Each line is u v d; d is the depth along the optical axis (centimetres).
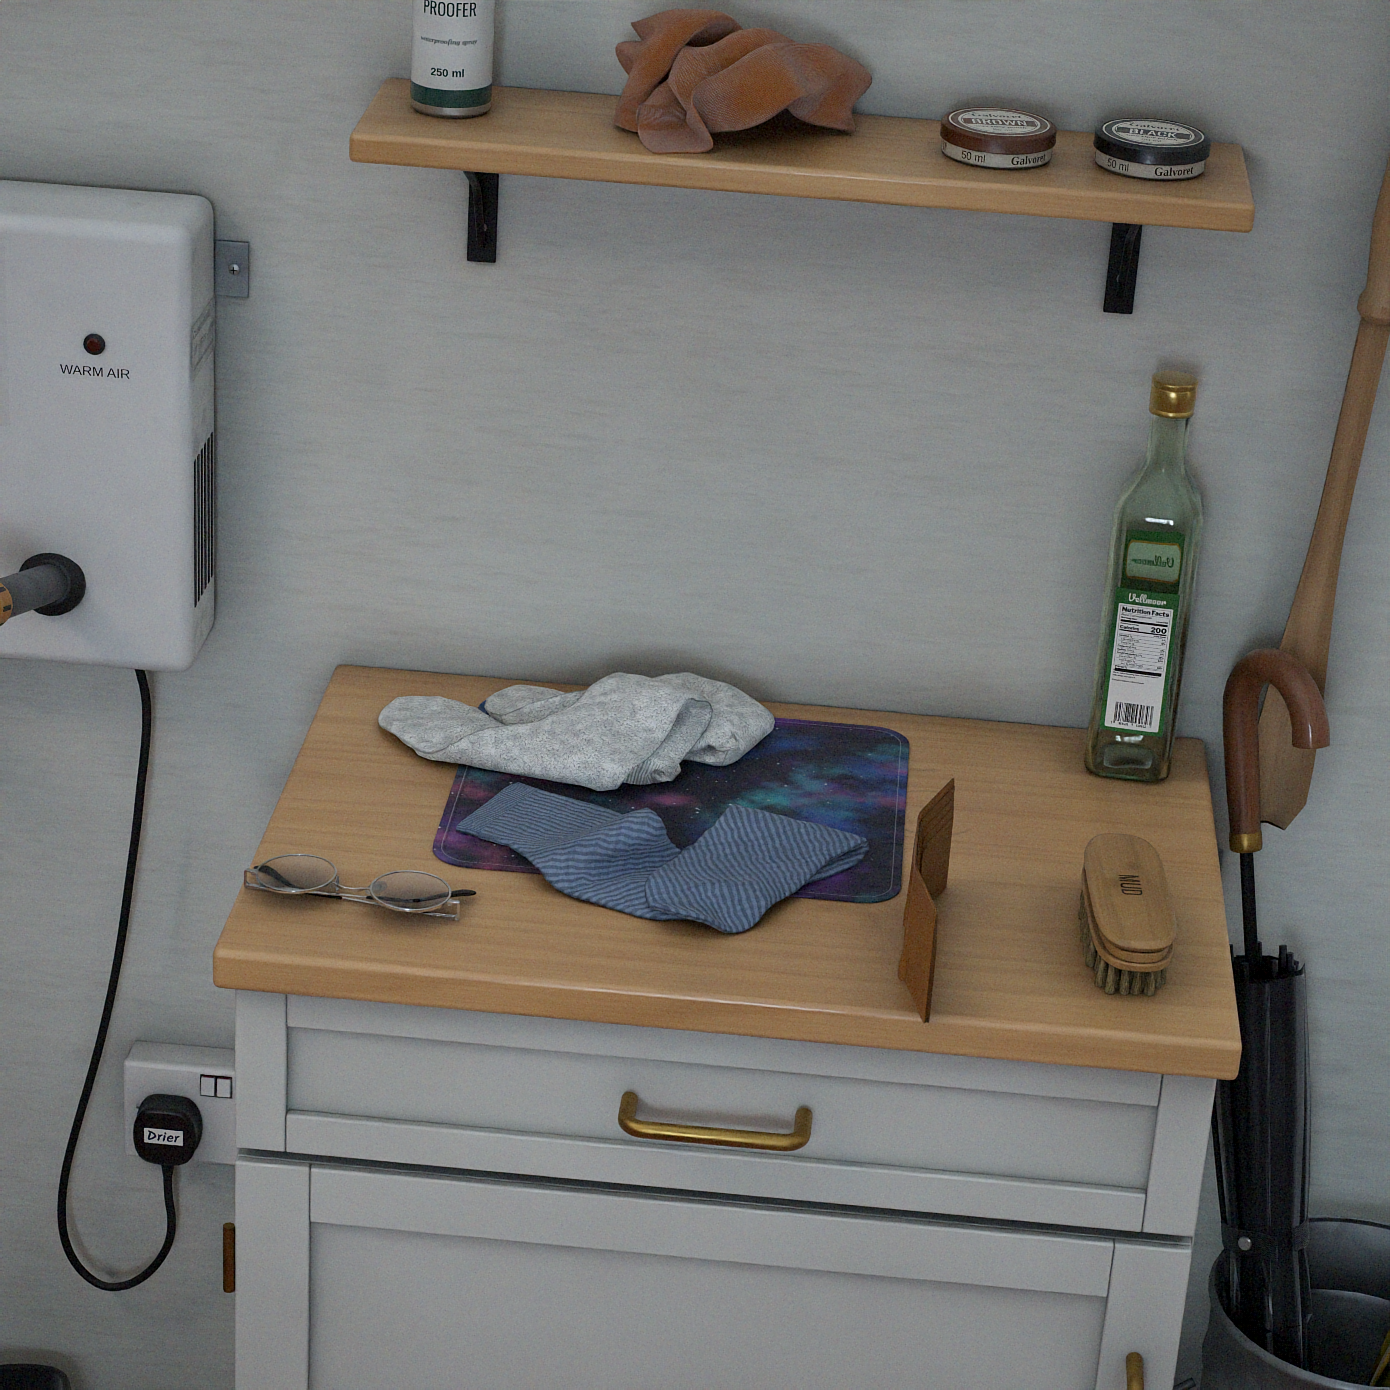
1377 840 250.6
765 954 215.3
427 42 221.9
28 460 236.4
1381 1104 259.8
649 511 244.4
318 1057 217.4
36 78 234.8
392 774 235.1
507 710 242.9
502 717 240.8
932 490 242.0
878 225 234.3
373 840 226.2
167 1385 280.1
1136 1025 210.0
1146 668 236.6
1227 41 227.0
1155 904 215.2
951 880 225.8
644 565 246.2
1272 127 229.2
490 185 234.8
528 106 227.7
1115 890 216.6
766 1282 221.8
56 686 254.1
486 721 239.5
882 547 244.1
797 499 243.1
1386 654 244.4
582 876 221.0
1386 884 252.0
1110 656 236.9
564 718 235.9
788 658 248.4
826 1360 223.9
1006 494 241.7
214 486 246.4
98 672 253.4
